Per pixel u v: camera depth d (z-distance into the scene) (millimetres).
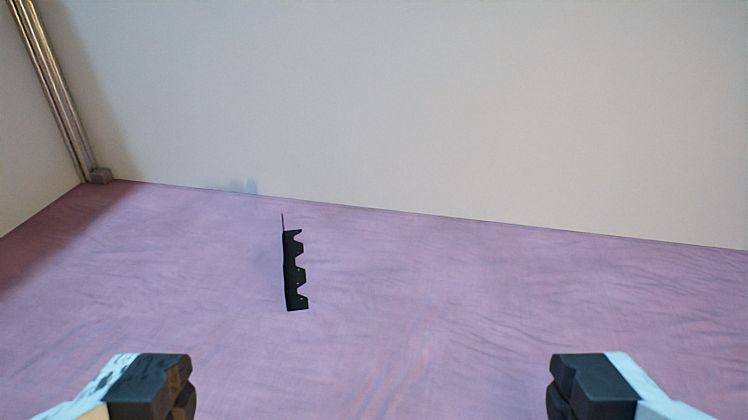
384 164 818
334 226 828
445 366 574
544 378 559
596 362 91
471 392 544
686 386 549
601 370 88
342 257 754
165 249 774
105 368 90
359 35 701
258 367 574
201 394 543
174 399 92
